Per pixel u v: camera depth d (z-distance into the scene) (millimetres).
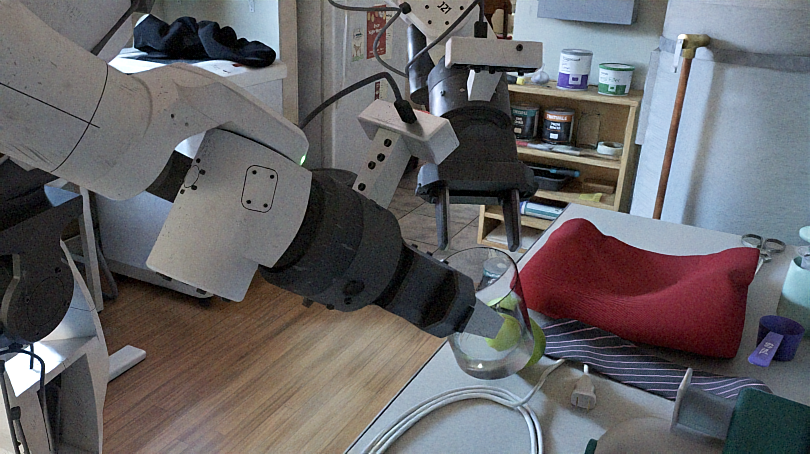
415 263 523
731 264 1007
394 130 518
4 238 703
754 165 1769
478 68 663
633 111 2268
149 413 2142
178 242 425
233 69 2597
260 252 444
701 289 904
